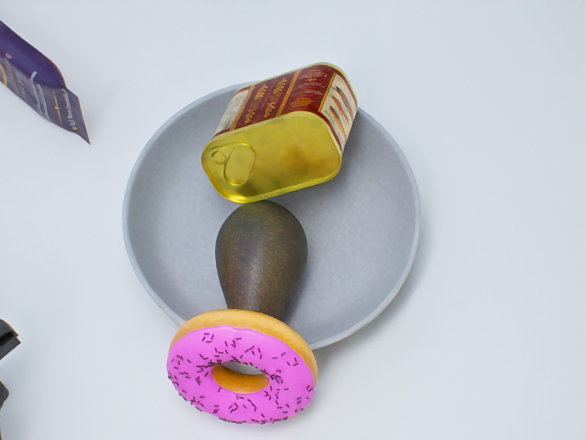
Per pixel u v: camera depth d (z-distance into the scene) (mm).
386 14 1036
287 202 956
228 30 1027
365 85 1009
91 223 956
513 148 989
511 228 962
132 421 896
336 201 955
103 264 943
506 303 937
